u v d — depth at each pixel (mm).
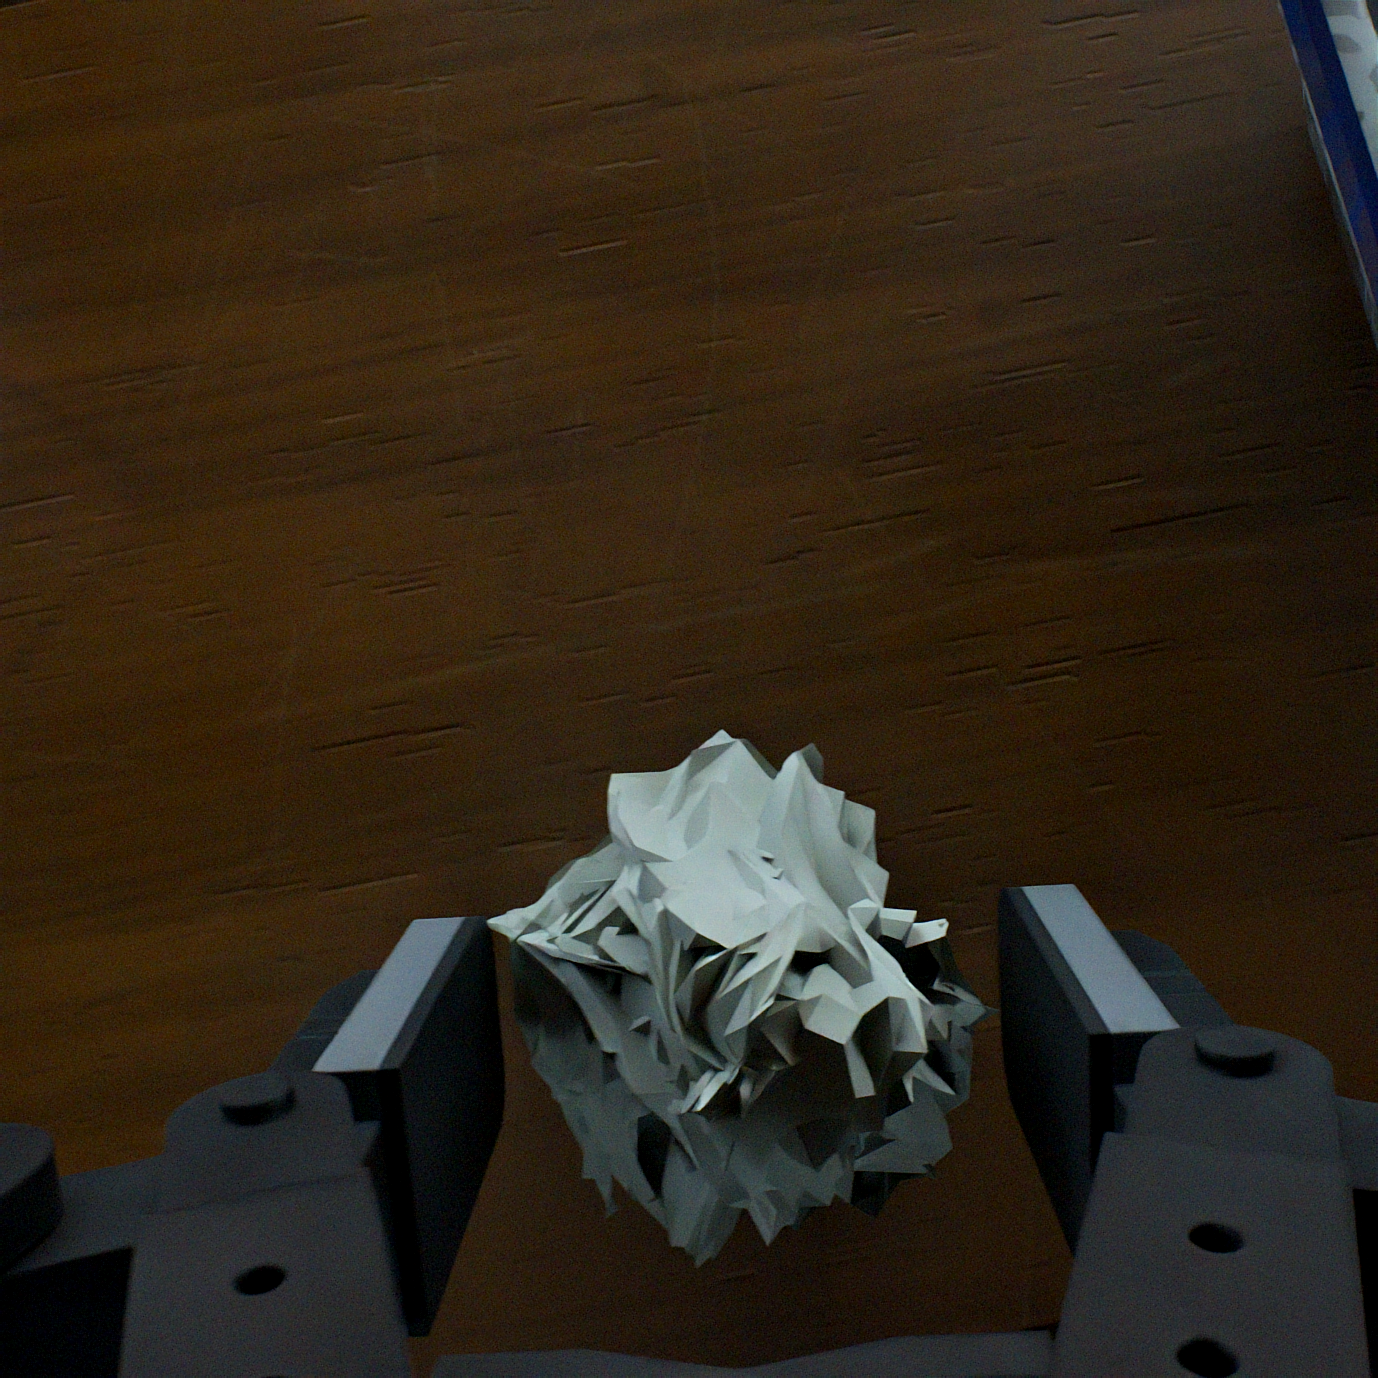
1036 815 157
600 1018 128
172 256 173
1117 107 171
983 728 159
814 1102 116
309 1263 68
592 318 169
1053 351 166
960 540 163
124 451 169
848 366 167
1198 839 156
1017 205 169
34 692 165
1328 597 160
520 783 160
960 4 174
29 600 167
